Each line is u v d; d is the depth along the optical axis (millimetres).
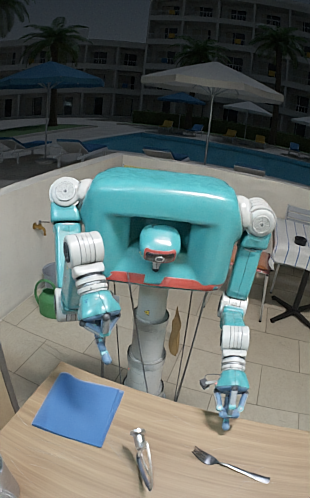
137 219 953
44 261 2791
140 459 596
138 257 942
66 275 692
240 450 645
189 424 718
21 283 2525
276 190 3378
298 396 1871
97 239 625
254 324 2601
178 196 821
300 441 655
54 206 889
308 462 592
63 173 2745
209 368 2116
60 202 885
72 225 892
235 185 3525
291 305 2896
